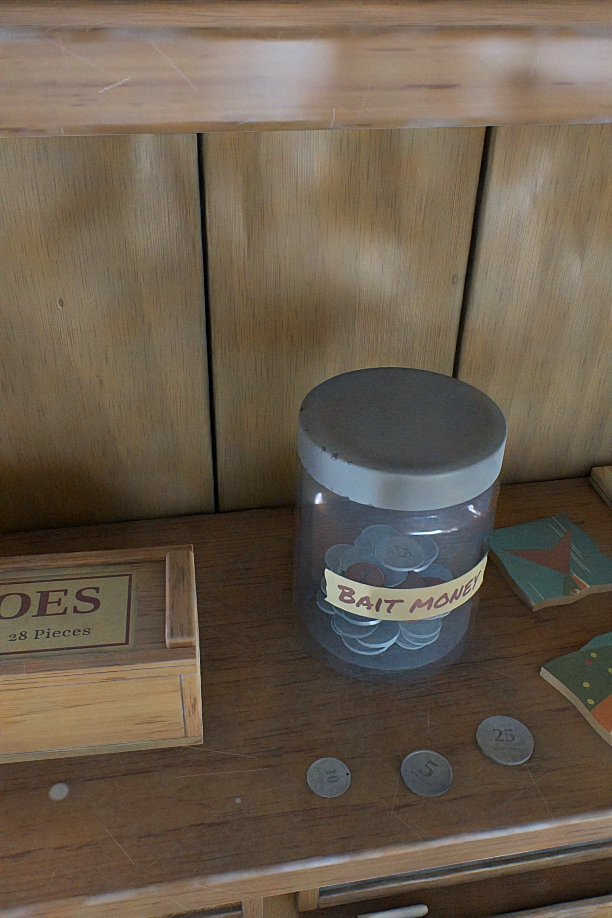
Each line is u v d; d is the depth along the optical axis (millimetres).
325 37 157
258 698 378
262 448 473
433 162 400
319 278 422
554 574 442
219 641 406
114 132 160
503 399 484
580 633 415
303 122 165
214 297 418
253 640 407
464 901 743
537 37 164
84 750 350
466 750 358
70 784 340
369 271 425
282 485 490
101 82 154
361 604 358
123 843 320
